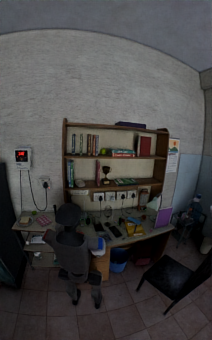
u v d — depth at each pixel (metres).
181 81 1.460
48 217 1.121
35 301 0.547
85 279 0.538
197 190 1.863
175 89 1.448
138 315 0.558
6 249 0.701
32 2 0.405
